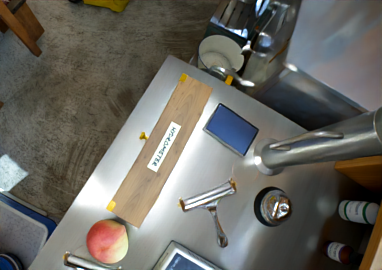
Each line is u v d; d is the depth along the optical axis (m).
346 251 0.263
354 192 0.329
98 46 1.613
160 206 0.400
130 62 1.525
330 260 0.302
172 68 0.484
